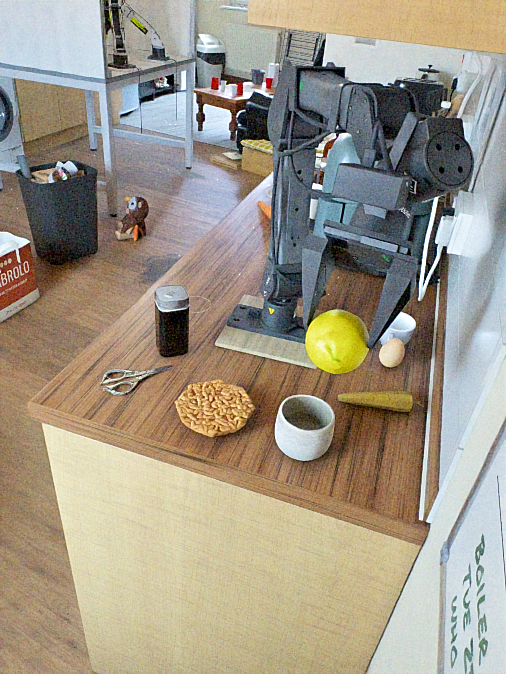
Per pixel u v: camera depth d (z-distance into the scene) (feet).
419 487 2.422
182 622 3.402
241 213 5.009
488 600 1.209
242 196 13.910
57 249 9.812
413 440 2.671
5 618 4.652
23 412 6.750
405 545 2.346
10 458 6.122
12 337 8.042
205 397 2.667
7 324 8.311
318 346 1.935
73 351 7.876
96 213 10.110
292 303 3.221
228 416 2.570
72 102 16.133
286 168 2.742
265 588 2.886
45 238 9.680
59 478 2.974
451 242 3.392
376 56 10.369
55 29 10.148
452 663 1.348
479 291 2.400
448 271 3.873
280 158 2.747
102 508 2.993
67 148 16.166
